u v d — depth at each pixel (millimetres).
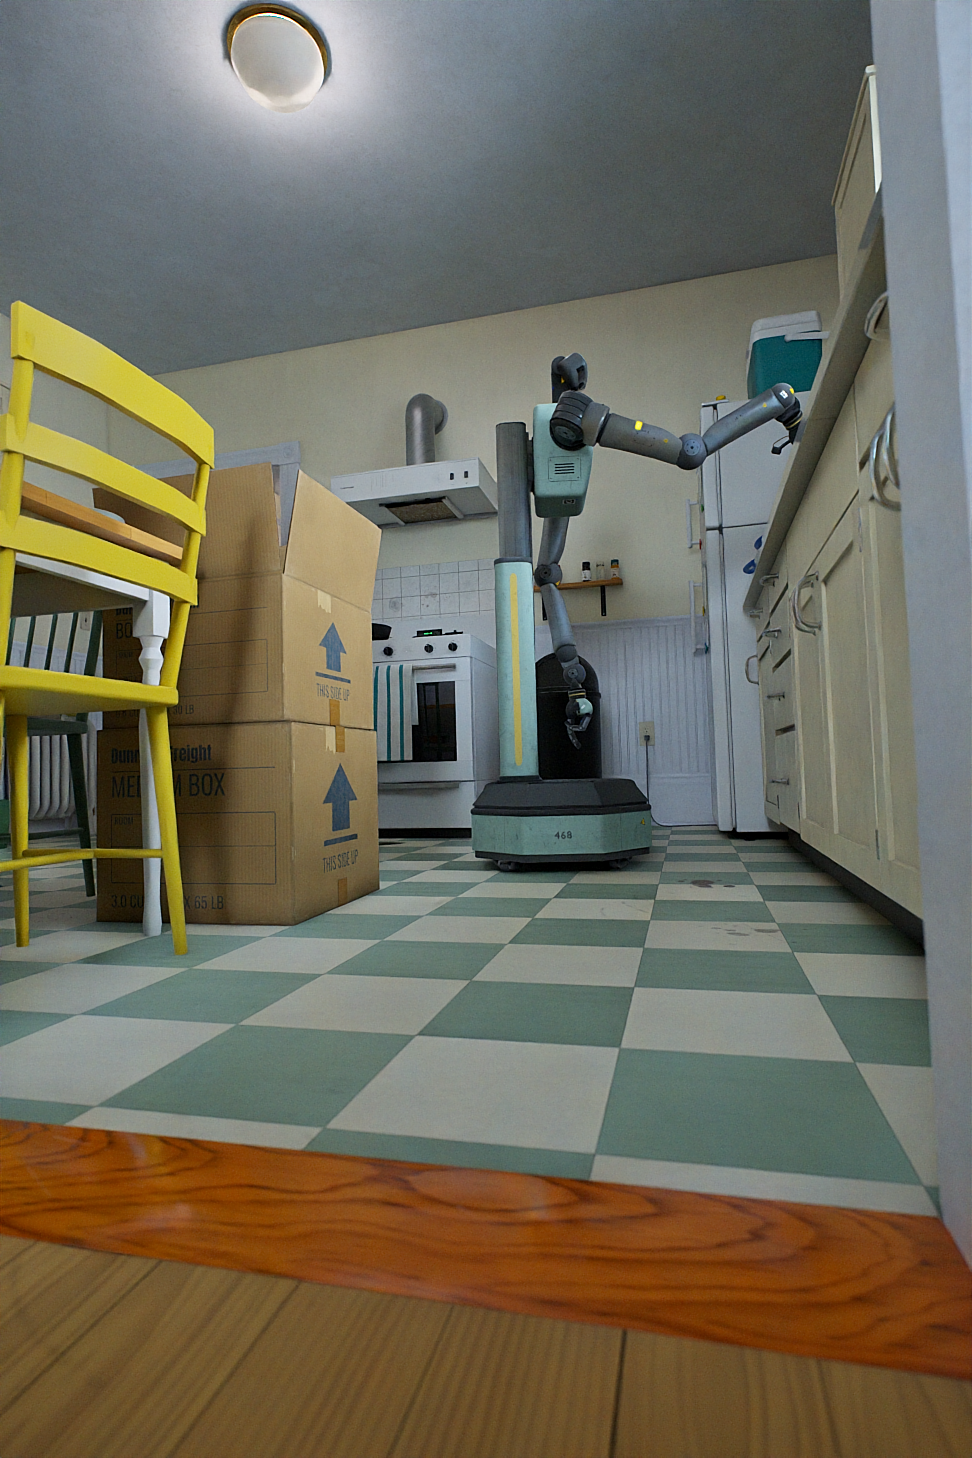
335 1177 561
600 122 2888
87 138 2895
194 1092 730
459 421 4111
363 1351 398
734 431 2145
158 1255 482
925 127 437
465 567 4057
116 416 4663
